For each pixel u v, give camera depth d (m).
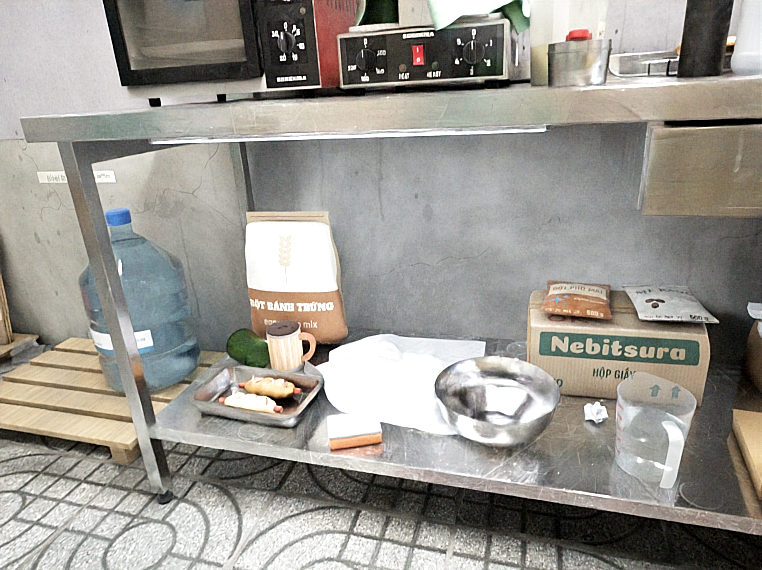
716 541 0.977
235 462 1.263
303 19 0.876
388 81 0.835
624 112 0.587
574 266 1.292
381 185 1.356
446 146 1.274
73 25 1.439
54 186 1.663
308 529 1.058
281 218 1.278
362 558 0.986
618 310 1.102
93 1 1.396
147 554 1.023
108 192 1.612
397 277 1.439
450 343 1.343
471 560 0.968
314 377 1.150
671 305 1.036
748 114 0.556
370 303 1.493
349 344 1.325
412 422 1.036
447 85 1.173
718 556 0.947
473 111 0.632
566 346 1.060
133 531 1.080
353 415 1.025
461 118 0.639
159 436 1.083
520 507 1.080
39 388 1.511
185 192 1.533
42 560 1.024
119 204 1.617
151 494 1.177
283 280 1.284
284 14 0.881
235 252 1.560
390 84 0.837
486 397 1.075
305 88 0.919
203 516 1.107
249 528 1.070
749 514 0.784
